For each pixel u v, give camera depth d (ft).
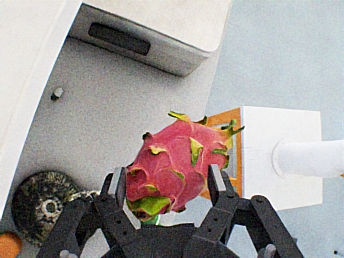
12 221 1.594
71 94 1.787
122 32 1.521
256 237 0.502
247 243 5.261
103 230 0.527
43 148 1.701
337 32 6.686
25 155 1.661
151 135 0.746
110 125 1.850
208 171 0.671
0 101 0.278
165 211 0.655
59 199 1.584
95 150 1.804
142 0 1.414
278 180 2.424
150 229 0.454
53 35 0.311
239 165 2.419
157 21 1.429
